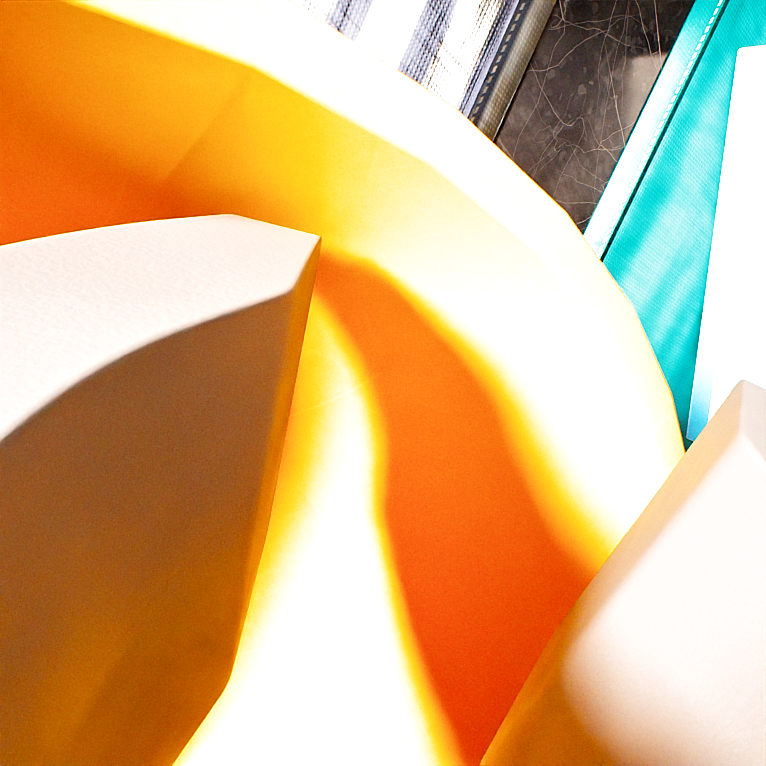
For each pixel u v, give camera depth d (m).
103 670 0.053
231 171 0.070
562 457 0.120
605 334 0.089
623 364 0.093
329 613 0.194
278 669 0.202
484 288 0.087
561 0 0.190
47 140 0.063
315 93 0.056
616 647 0.064
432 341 0.106
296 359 0.082
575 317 0.087
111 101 0.057
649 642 0.058
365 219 0.077
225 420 0.054
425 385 0.120
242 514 0.068
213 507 0.060
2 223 0.084
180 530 0.056
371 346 0.114
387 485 0.159
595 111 0.212
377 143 0.062
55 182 0.073
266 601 0.201
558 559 0.141
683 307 0.274
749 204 0.248
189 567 0.062
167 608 0.062
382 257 0.085
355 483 0.166
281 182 0.071
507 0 0.180
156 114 0.059
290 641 0.201
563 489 0.127
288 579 0.199
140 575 0.053
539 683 0.085
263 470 0.069
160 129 0.062
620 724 0.059
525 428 0.118
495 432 0.124
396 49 0.167
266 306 0.051
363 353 0.118
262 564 0.196
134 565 0.051
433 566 0.166
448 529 0.156
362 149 0.063
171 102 0.058
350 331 0.111
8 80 0.054
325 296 0.101
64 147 0.065
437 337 0.104
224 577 0.073
